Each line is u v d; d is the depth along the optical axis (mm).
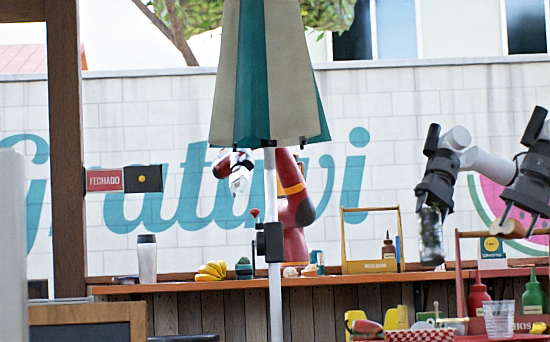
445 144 3742
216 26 15776
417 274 5717
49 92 6116
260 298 6082
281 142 4841
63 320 3386
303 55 4554
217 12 15567
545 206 3158
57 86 6120
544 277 6142
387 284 6111
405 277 5714
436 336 3220
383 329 3676
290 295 6089
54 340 3373
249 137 4787
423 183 3651
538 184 3165
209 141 4583
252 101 4490
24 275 2439
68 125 6107
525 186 3164
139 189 6126
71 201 6077
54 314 3391
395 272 5906
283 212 6418
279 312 4589
